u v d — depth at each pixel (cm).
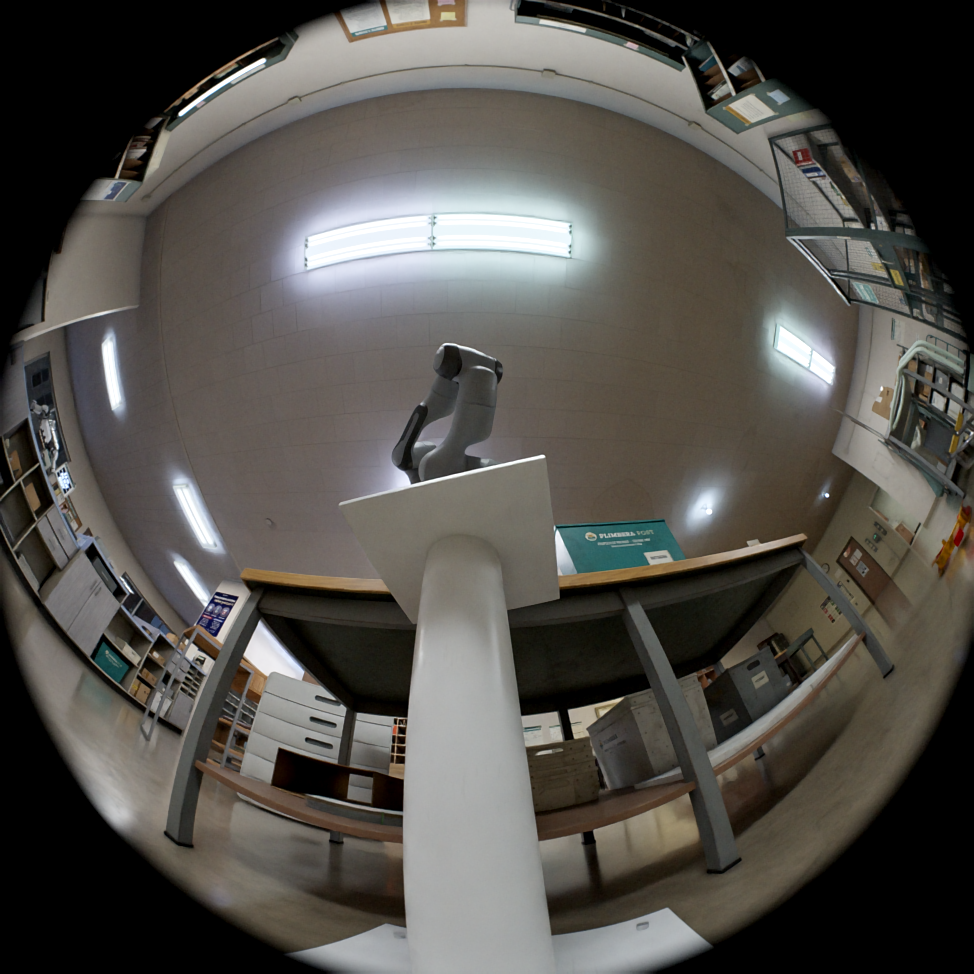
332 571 367.1
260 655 419.4
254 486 286.4
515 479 42.2
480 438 74.1
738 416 282.7
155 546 326.3
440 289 206.2
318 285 187.2
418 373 244.8
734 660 595.6
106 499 247.0
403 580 51.8
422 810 14.0
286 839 28.0
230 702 267.9
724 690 72.8
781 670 474.1
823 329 197.3
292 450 269.5
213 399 221.5
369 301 204.2
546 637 80.1
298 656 72.7
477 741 20.0
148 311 130.6
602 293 212.9
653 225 169.6
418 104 85.8
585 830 22.2
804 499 386.1
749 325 217.7
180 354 180.9
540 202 164.3
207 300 160.4
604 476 316.8
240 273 157.8
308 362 224.7
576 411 274.6
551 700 114.4
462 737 20.2
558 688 107.7
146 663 132.2
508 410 270.3
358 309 206.5
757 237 149.8
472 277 202.7
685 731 34.2
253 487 286.9
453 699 23.8
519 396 263.7
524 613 64.6
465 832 12.0
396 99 76.4
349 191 139.6
